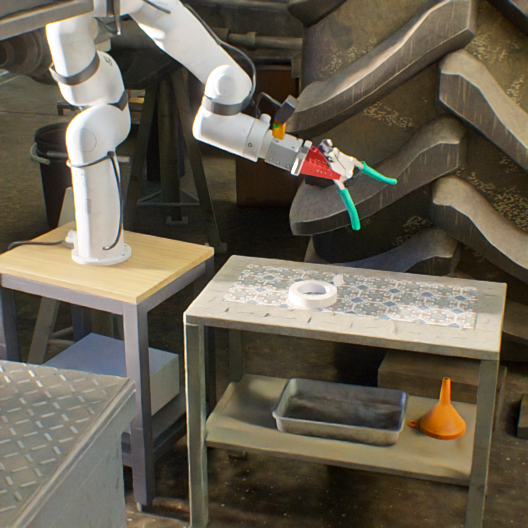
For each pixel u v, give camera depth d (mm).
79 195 2007
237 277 1999
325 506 2103
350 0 1972
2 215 3854
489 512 2084
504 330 2257
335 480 2192
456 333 1760
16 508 715
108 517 902
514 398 2532
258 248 3525
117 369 2151
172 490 2156
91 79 1926
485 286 1958
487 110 1880
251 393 2116
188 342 1859
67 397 864
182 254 2097
